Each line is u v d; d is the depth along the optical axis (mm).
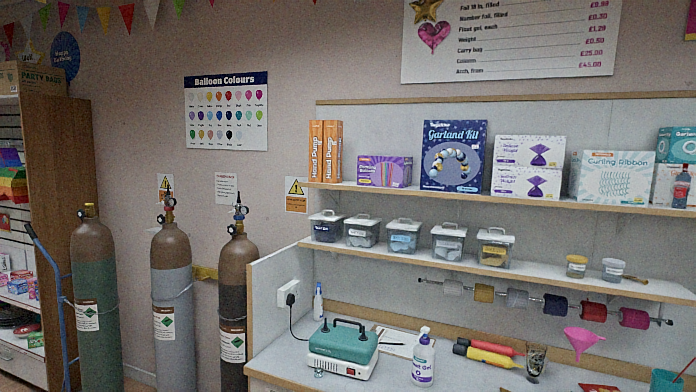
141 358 2725
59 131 2418
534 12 1453
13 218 3145
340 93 1834
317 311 1875
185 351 2198
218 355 2403
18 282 2763
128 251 2632
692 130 1223
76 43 2568
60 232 2473
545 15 1440
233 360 1934
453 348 1603
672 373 1278
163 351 2146
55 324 2492
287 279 1760
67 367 2279
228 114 2118
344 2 1767
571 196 1400
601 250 1462
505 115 1539
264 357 1553
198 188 2290
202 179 2267
